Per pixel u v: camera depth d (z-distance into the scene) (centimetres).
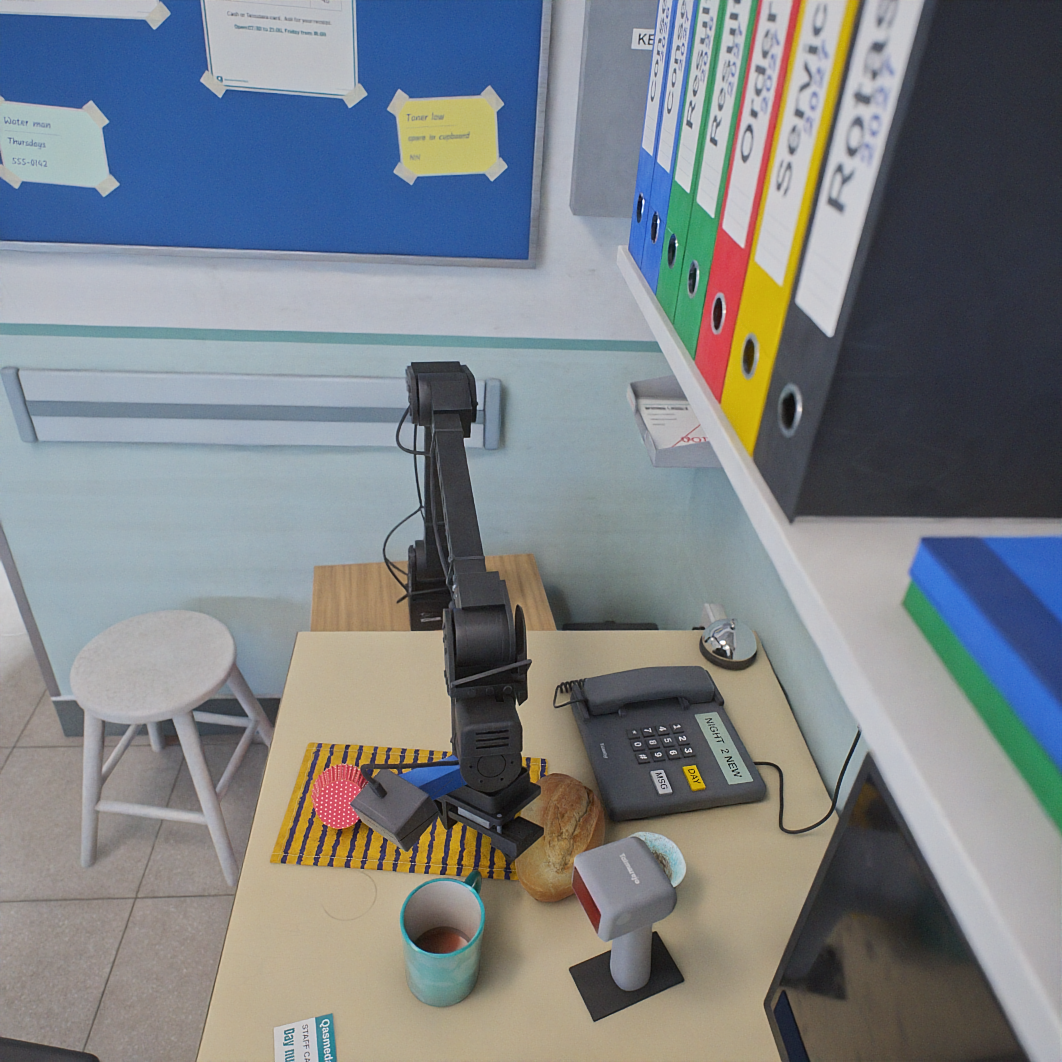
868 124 39.4
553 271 145.4
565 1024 80.3
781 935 89.1
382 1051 77.4
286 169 131.8
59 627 181.0
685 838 98.4
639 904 70.7
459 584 82.1
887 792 52.0
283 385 151.3
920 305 41.7
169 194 132.6
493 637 78.5
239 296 144.0
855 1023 56.1
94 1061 82.0
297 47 122.6
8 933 159.0
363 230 137.8
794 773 107.4
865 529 48.5
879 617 41.8
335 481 165.7
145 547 171.2
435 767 80.8
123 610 179.7
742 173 56.6
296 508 168.5
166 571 174.9
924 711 36.5
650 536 178.7
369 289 144.9
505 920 88.7
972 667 36.8
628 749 105.3
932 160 37.9
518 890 91.6
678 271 72.8
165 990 152.1
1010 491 48.5
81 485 162.2
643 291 82.9
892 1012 51.6
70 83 123.2
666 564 183.2
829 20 43.6
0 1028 145.2
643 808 98.6
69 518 166.1
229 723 184.8
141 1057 142.7
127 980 153.1
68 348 146.9
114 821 180.5
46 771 190.2
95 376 147.9
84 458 159.0
